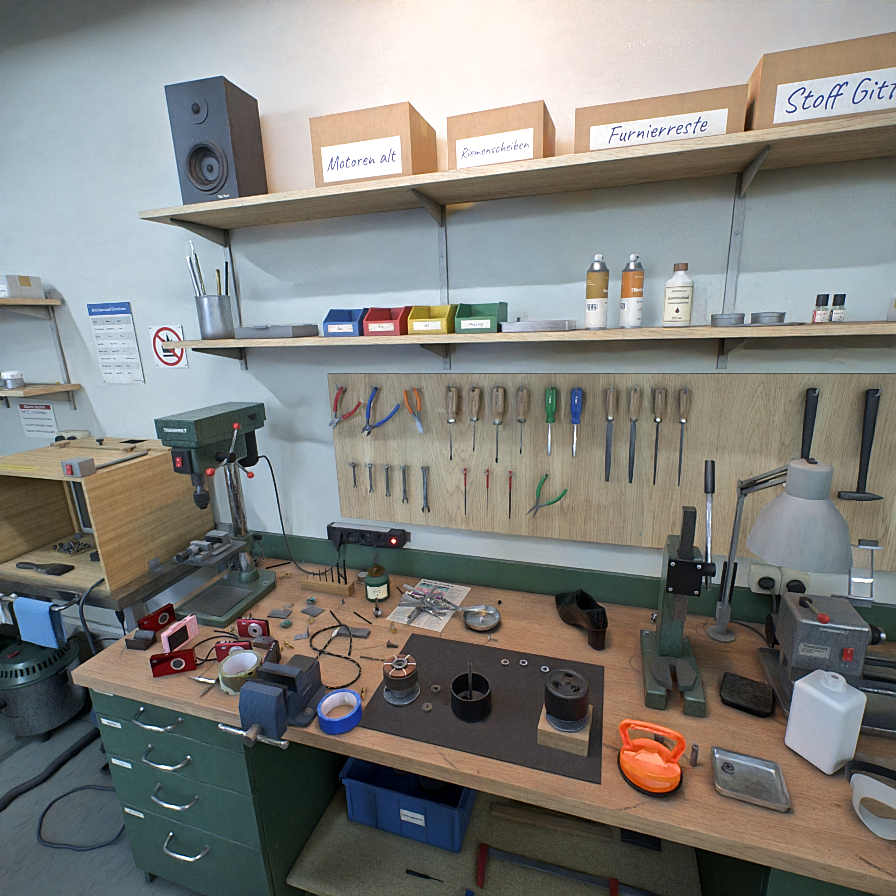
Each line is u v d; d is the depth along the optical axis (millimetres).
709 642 1317
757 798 872
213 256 1639
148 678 1255
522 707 1116
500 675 1218
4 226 1882
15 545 1748
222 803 1277
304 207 1327
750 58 1094
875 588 1292
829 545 775
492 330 1207
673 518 1381
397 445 1587
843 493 1193
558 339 1133
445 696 1156
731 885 1059
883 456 1192
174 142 1342
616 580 1483
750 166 1075
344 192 1196
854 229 1116
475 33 1243
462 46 1259
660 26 1128
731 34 1094
